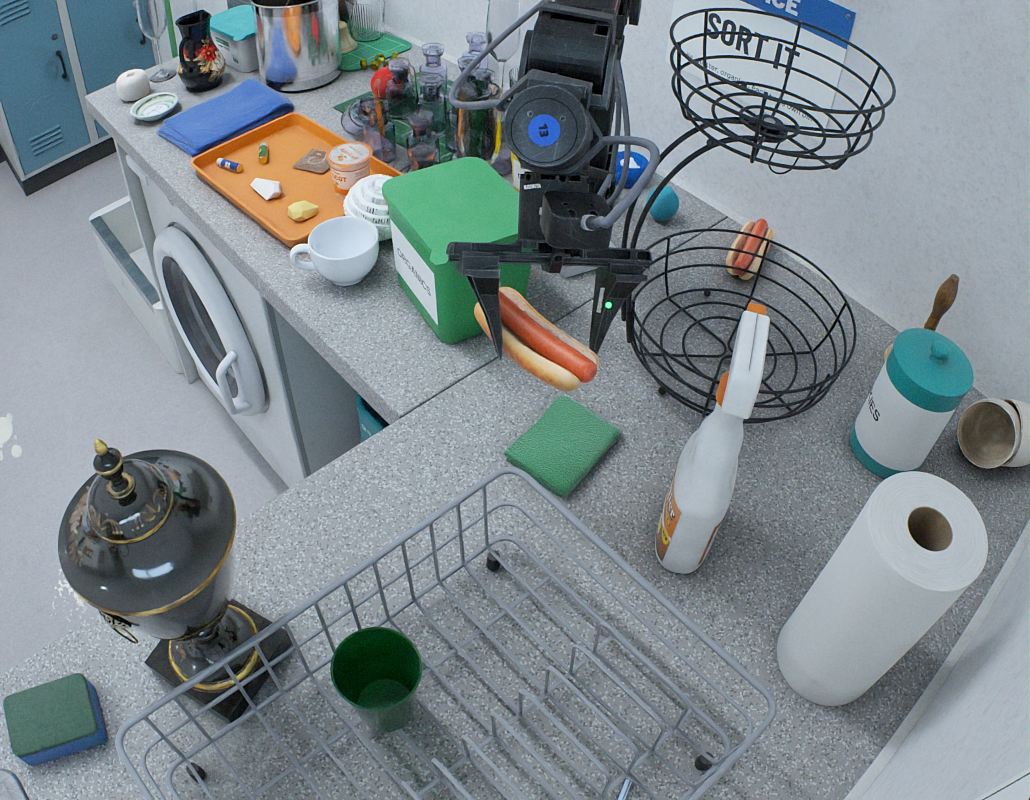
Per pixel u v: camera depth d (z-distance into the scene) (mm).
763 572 796
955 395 760
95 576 508
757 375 609
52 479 1926
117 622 522
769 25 960
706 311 1048
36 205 2738
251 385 1574
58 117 2654
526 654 736
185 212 1217
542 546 813
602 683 718
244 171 1237
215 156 1252
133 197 1681
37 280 2444
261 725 677
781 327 1035
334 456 1773
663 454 893
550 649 716
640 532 826
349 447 1792
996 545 814
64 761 632
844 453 900
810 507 849
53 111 2622
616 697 709
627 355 990
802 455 896
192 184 1219
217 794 630
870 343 1024
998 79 749
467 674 721
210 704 613
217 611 577
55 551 1787
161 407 2098
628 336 927
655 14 1098
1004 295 887
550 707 702
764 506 850
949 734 515
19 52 2367
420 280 966
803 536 825
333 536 812
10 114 2493
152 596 505
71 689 650
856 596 585
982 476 880
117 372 2177
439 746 674
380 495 847
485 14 1377
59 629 1653
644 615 764
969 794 359
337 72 1443
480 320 700
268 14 1293
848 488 867
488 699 706
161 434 2038
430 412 922
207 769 645
